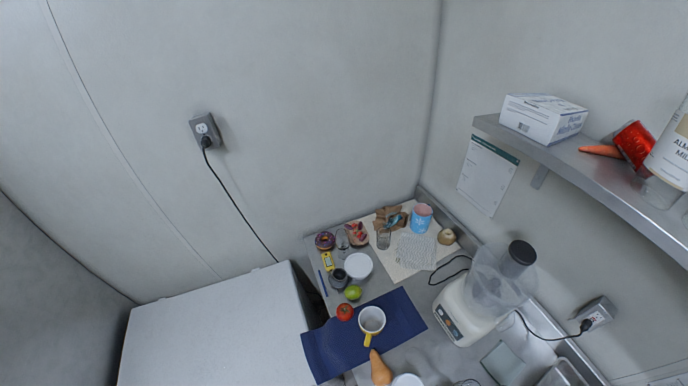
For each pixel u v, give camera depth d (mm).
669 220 154
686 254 118
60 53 239
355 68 654
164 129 501
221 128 587
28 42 175
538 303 597
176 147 548
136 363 529
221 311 754
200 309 752
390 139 902
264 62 531
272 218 888
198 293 809
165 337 636
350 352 618
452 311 576
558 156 285
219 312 750
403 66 715
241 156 671
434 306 683
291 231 982
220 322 717
